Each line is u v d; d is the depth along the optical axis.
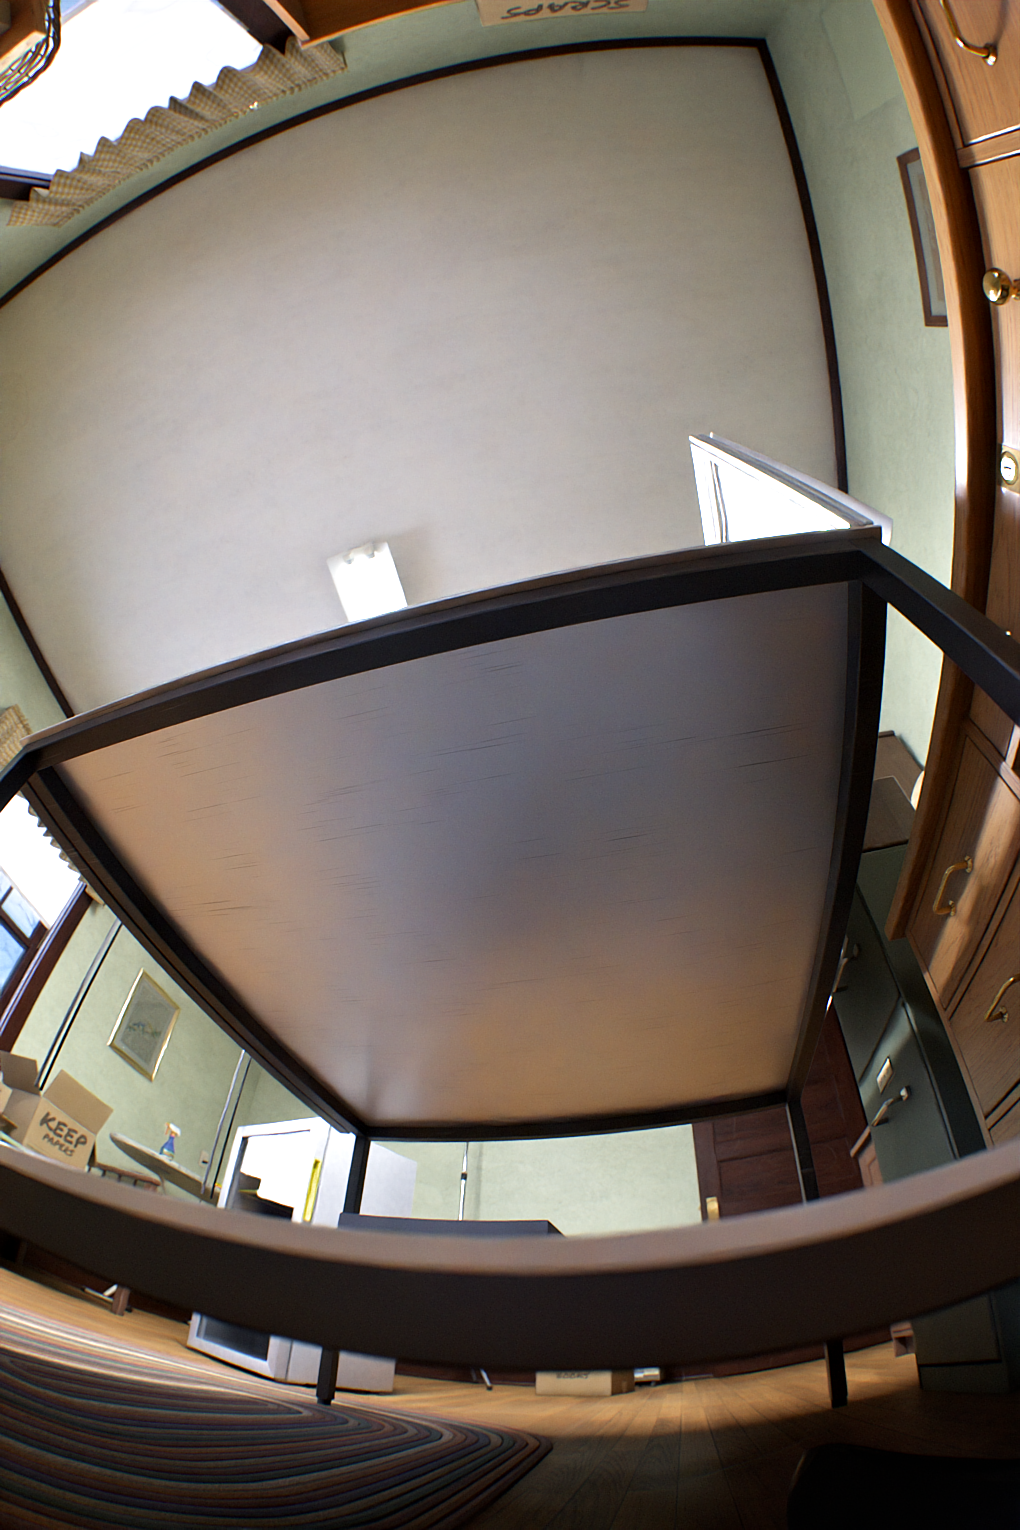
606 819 0.730
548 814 0.728
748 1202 2.527
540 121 1.277
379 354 1.859
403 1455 0.480
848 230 1.240
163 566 2.356
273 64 0.773
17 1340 0.402
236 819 0.751
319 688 0.632
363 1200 1.595
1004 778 0.527
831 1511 0.135
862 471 1.854
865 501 1.908
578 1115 1.276
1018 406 0.350
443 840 0.758
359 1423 0.673
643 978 0.927
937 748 0.638
